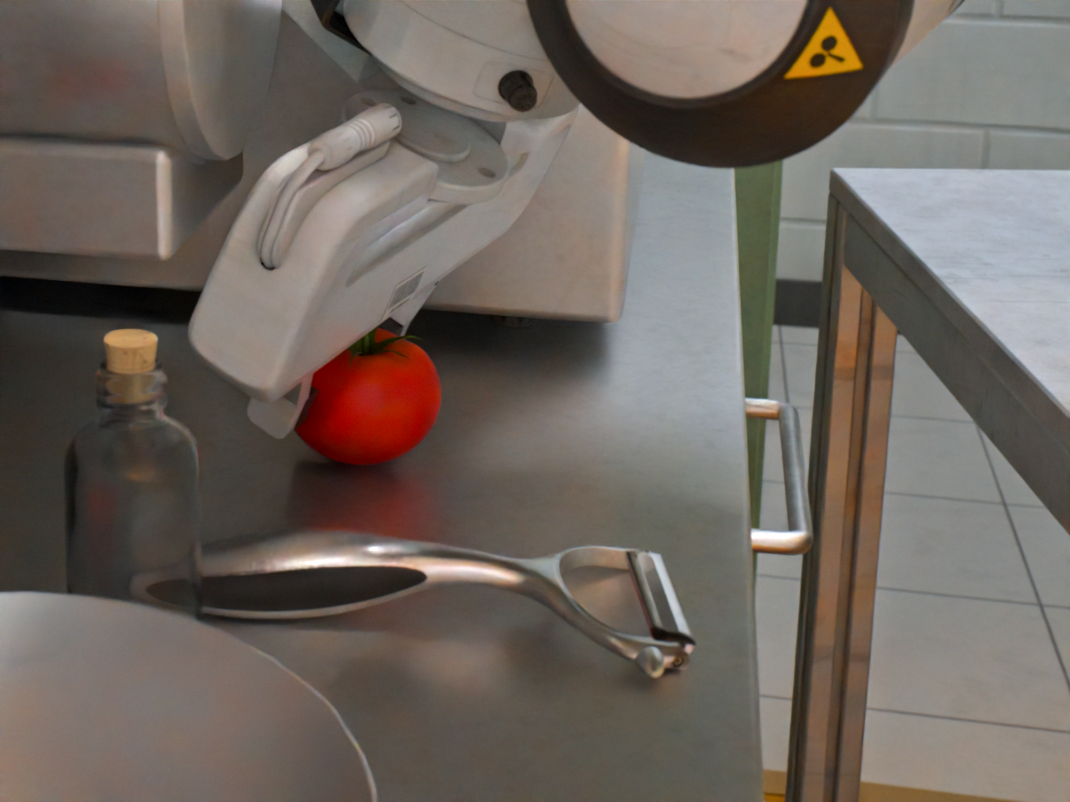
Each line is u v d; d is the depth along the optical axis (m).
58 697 0.414
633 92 0.439
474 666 0.524
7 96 0.514
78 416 0.699
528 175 0.697
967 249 0.988
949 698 2.120
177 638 0.406
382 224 0.564
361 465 0.658
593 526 0.612
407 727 0.494
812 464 1.188
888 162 3.242
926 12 0.467
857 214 1.088
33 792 0.412
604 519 0.617
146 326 0.797
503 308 0.764
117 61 0.498
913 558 2.457
